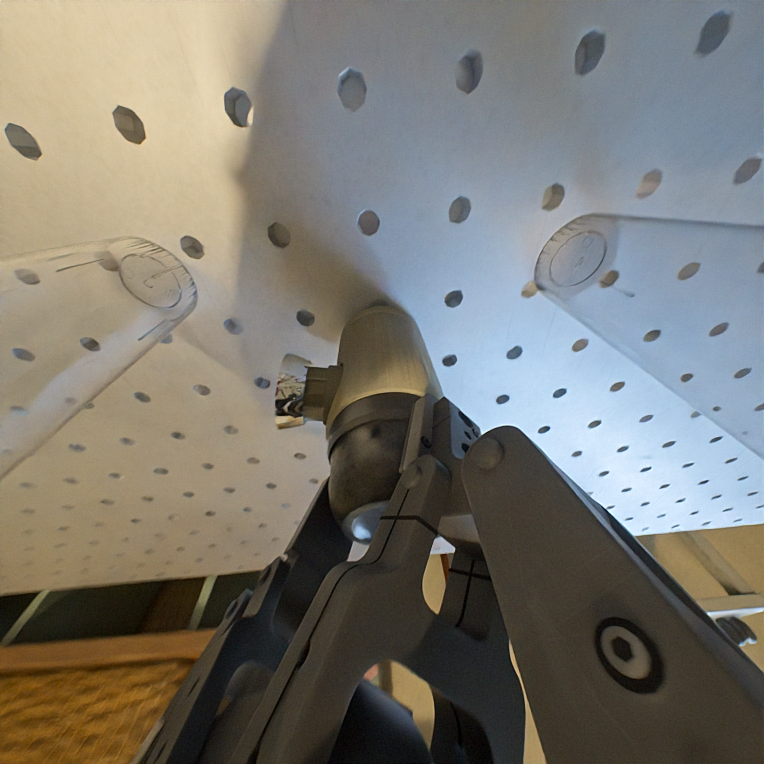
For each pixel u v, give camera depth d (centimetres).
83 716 44.4
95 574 45.1
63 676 49.1
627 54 10.8
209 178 12.7
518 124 12.0
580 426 25.9
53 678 49.0
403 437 8.8
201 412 22.4
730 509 40.2
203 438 24.5
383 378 10.7
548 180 13.4
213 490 30.1
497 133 12.2
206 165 12.4
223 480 29.0
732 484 35.0
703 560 51.5
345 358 13.5
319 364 19.8
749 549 77.5
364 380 10.9
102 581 47.4
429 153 12.5
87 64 10.4
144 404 21.5
